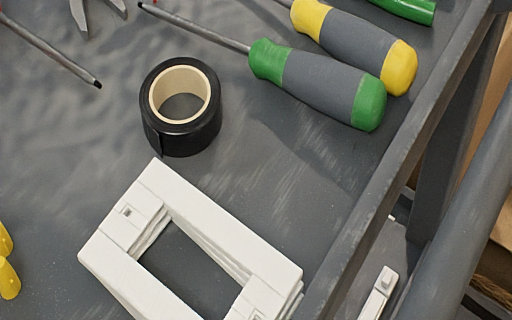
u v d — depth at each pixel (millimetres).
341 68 424
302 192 412
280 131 437
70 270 385
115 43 482
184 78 447
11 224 402
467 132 657
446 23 488
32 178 420
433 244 325
